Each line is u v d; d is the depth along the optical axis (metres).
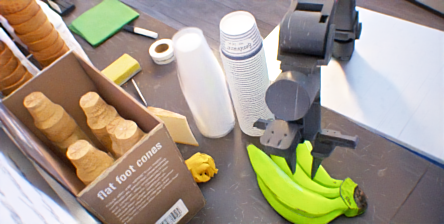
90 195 0.545
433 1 2.122
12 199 0.309
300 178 0.703
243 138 0.891
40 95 0.688
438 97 0.894
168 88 1.042
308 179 0.707
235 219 0.775
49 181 0.618
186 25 2.674
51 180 0.618
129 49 1.179
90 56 1.198
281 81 0.504
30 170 0.555
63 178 0.558
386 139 0.814
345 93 0.956
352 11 0.826
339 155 0.814
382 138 0.818
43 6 1.106
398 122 0.876
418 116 0.874
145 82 1.075
